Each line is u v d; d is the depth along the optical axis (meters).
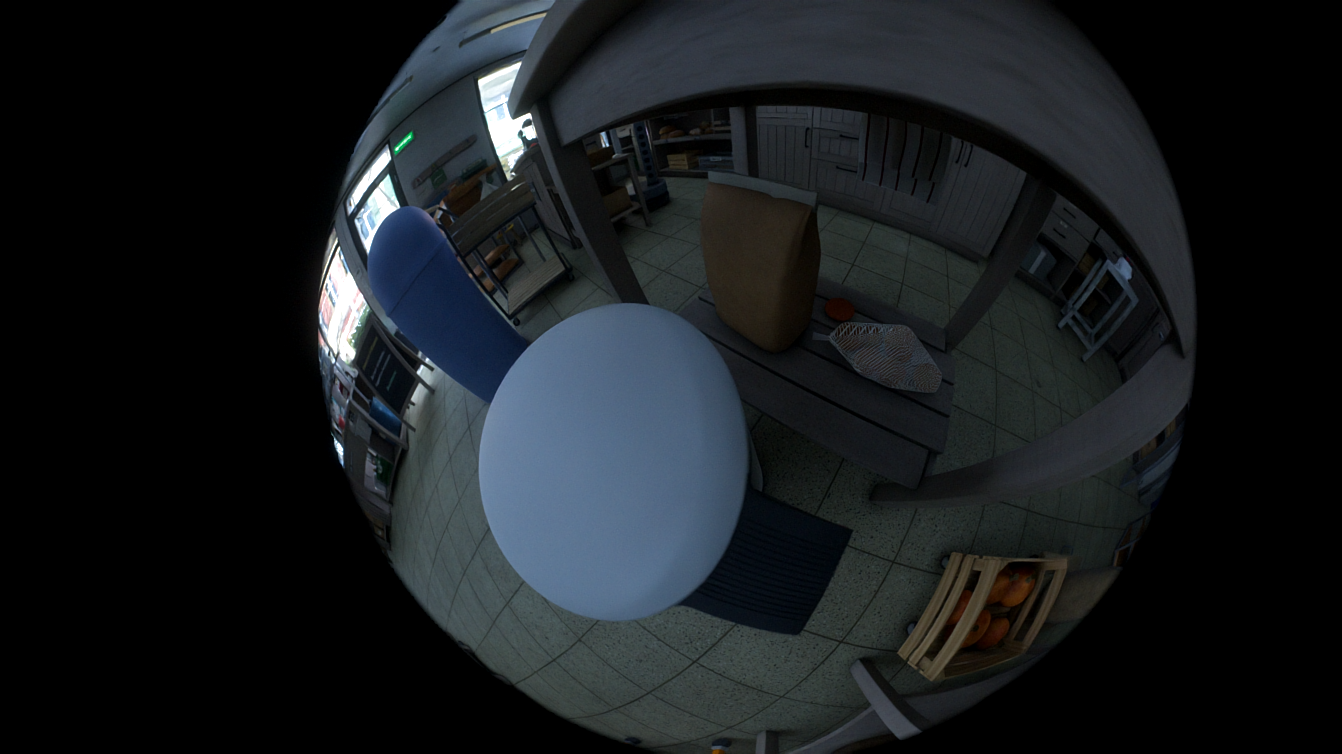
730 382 0.175
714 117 1.789
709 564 0.093
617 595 0.067
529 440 0.125
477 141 0.893
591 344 0.190
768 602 0.084
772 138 1.516
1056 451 0.094
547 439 0.128
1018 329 0.881
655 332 0.200
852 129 1.174
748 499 0.124
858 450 0.417
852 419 0.462
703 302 0.705
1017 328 0.886
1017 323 0.910
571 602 0.053
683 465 0.129
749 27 0.055
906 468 0.378
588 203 0.294
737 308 0.513
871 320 0.636
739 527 0.112
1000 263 0.361
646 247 1.449
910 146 0.399
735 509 0.117
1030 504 0.339
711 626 0.295
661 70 0.089
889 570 0.376
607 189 1.513
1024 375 0.700
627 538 0.094
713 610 0.076
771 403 0.497
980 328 0.907
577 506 0.101
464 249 0.578
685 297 1.103
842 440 0.434
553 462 0.117
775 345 0.527
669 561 0.089
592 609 0.055
